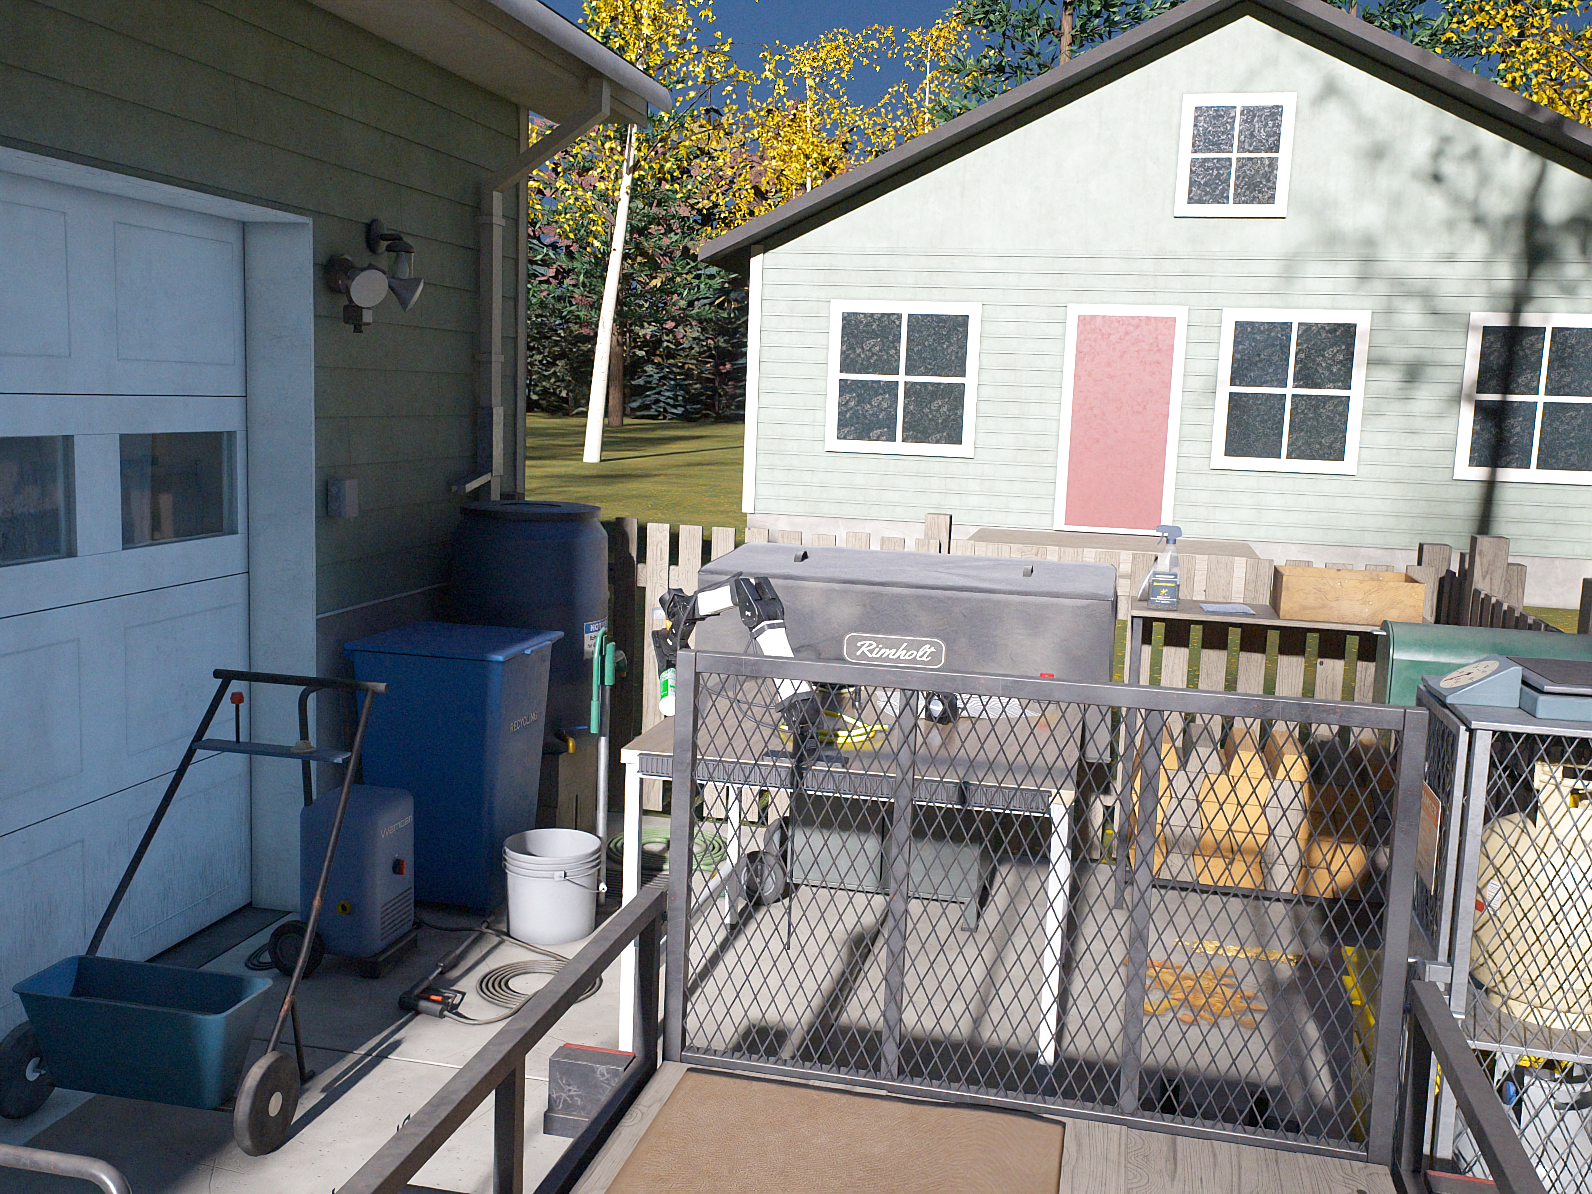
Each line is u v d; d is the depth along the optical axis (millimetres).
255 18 4076
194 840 4376
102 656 3929
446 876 4651
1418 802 2296
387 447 4939
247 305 4434
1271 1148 2400
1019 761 3563
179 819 4299
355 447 4737
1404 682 3245
